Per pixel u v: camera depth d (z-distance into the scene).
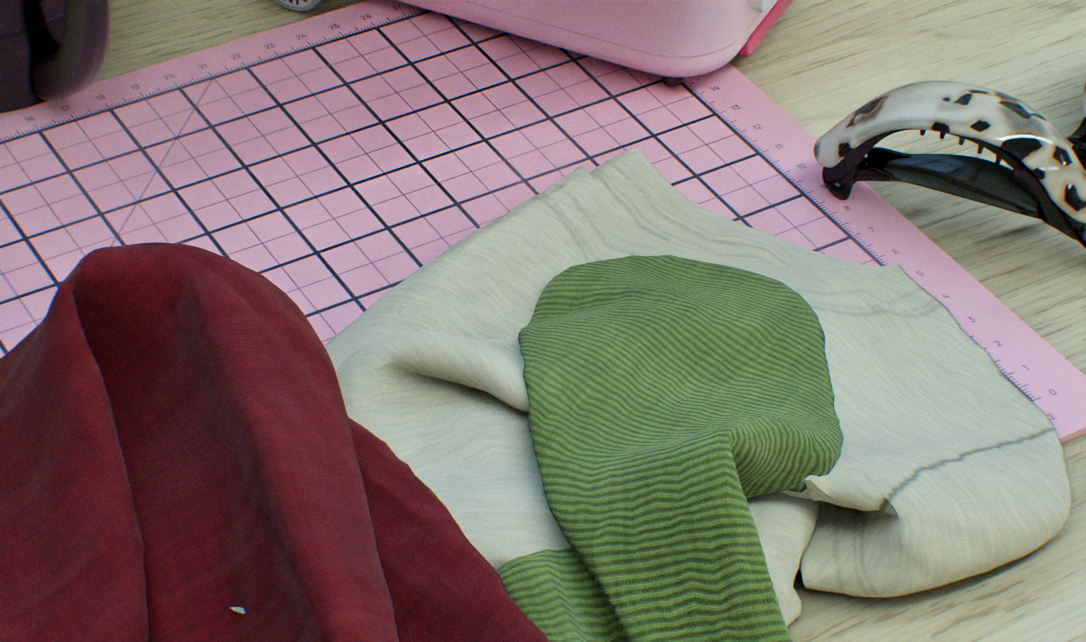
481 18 0.821
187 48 0.828
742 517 0.592
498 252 0.715
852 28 0.852
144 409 0.640
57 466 0.619
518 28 0.816
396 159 0.778
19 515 0.623
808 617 0.636
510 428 0.647
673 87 0.814
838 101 0.817
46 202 0.754
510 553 0.610
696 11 0.783
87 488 0.611
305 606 0.570
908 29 0.853
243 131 0.786
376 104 0.801
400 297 0.692
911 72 0.832
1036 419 0.688
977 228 0.767
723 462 0.595
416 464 0.641
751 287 0.714
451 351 0.650
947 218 0.770
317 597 0.565
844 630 0.633
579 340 0.664
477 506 0.617
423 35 0.833
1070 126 0.811
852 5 0.863
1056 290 0.744
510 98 0.806
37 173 0.765
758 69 0.830
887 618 0.637
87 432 0.615
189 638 0.595
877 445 0.660
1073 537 0.663
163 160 0.773
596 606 0.609
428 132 0.790
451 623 0.588
